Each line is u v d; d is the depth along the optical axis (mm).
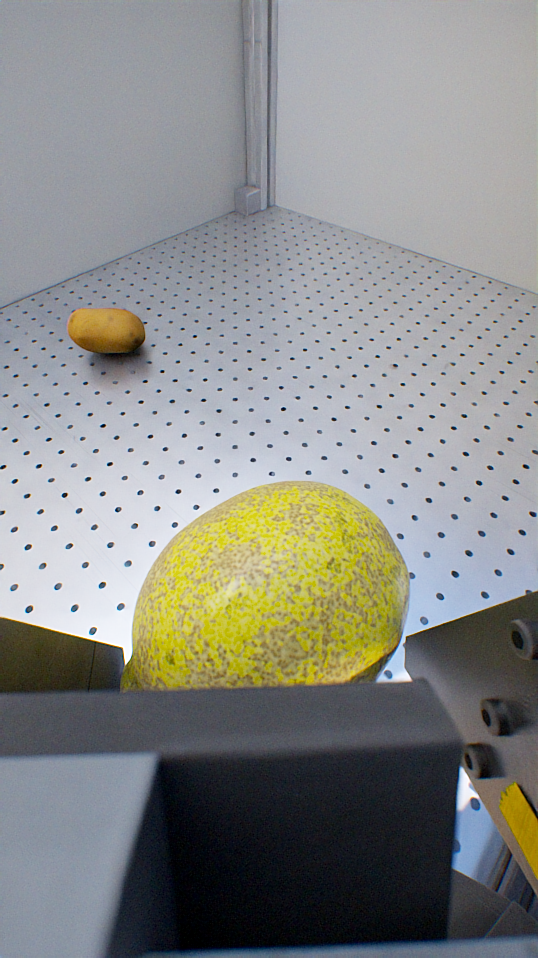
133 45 504
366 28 520
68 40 456
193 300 568
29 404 439
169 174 634
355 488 365
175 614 96
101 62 490
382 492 361
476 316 536
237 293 579
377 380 457
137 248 664
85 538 336
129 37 496
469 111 500
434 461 383
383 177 618
